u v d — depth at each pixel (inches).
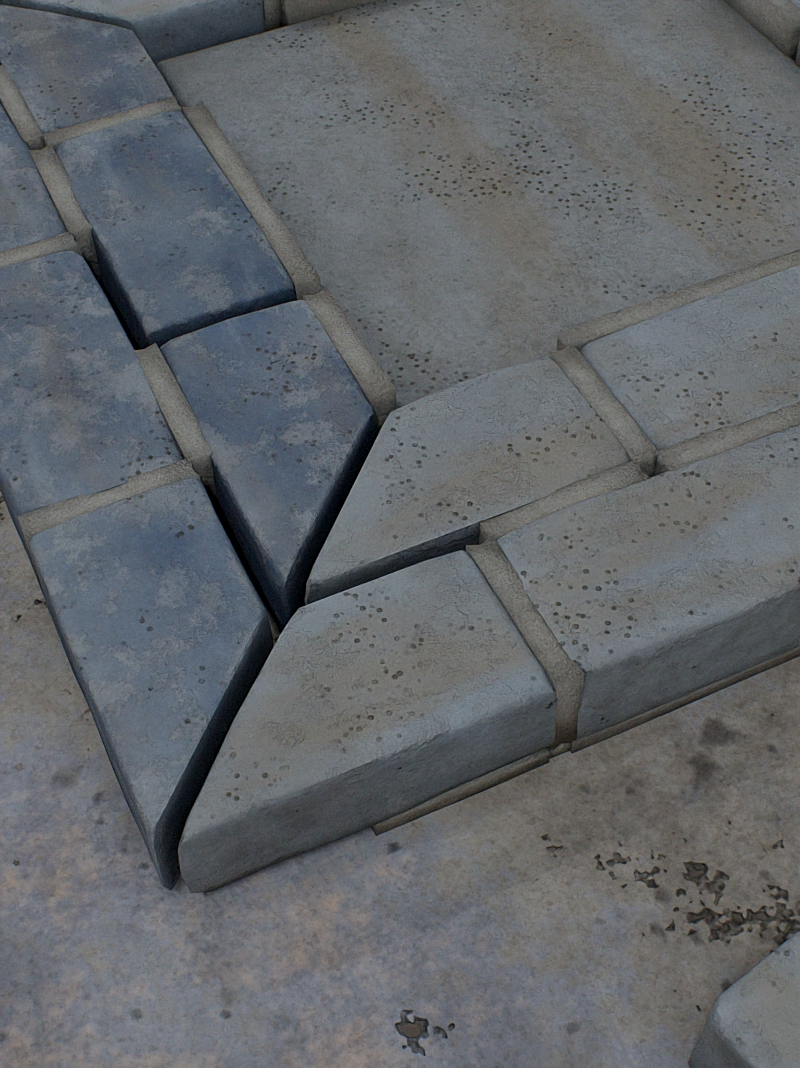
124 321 40.06
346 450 34.66
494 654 30.94
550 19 47.87
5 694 34.09
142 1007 29.39
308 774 29.22
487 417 35.19
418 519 33.27
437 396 35.63
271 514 33.43
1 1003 29.48
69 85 43.99
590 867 31.13
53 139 42.46
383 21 47.95
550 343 38.44
